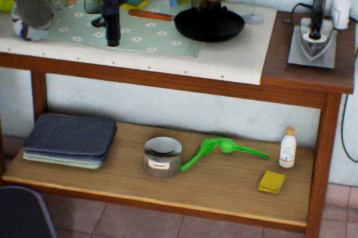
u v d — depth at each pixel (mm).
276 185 2631
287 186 2657
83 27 2437
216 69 2236
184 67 2254
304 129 2879
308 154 2835
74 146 2690
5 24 2439
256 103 2865
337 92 2197
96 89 2976
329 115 2262
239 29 2413
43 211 2499
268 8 2632
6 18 2479
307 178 2703
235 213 2526
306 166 2767
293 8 2428
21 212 2489
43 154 2689
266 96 2288
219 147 2853
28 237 2384
